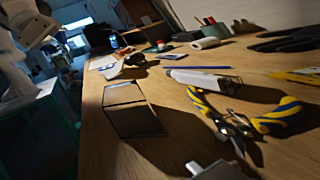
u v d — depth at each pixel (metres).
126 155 0.149
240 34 0.433
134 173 0.128
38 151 0.619
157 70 0.369
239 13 0.423
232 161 0.101
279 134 0.119
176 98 0.219
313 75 0.162
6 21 0.219
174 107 0.199
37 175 0.522
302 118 0.123
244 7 0.403
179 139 0.146
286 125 0.121
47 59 4.638
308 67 0.179
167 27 0.737
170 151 0.137
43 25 0.218
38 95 0.569
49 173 0.531
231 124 0.143
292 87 0.163
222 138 0.128
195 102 0.184
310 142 0.106
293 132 0.117
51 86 0.655
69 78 2.048
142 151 0.147
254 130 0.127
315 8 0.290
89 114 0.262
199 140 0.138
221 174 0.091
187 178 0.110
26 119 0.798
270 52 0.261
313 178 0.088
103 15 2.040
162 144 0.147
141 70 0.414
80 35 9.703
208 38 0.412
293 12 0.322
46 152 0.594
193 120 0.165
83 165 0.155
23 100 0.571
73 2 2.859
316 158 0.096
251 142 0.120
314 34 0.243
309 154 0.099
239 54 0.297
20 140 1.139
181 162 0.123
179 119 0.174
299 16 0.317
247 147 0.117
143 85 0.307
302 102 0.134
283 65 0.209
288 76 0.173
